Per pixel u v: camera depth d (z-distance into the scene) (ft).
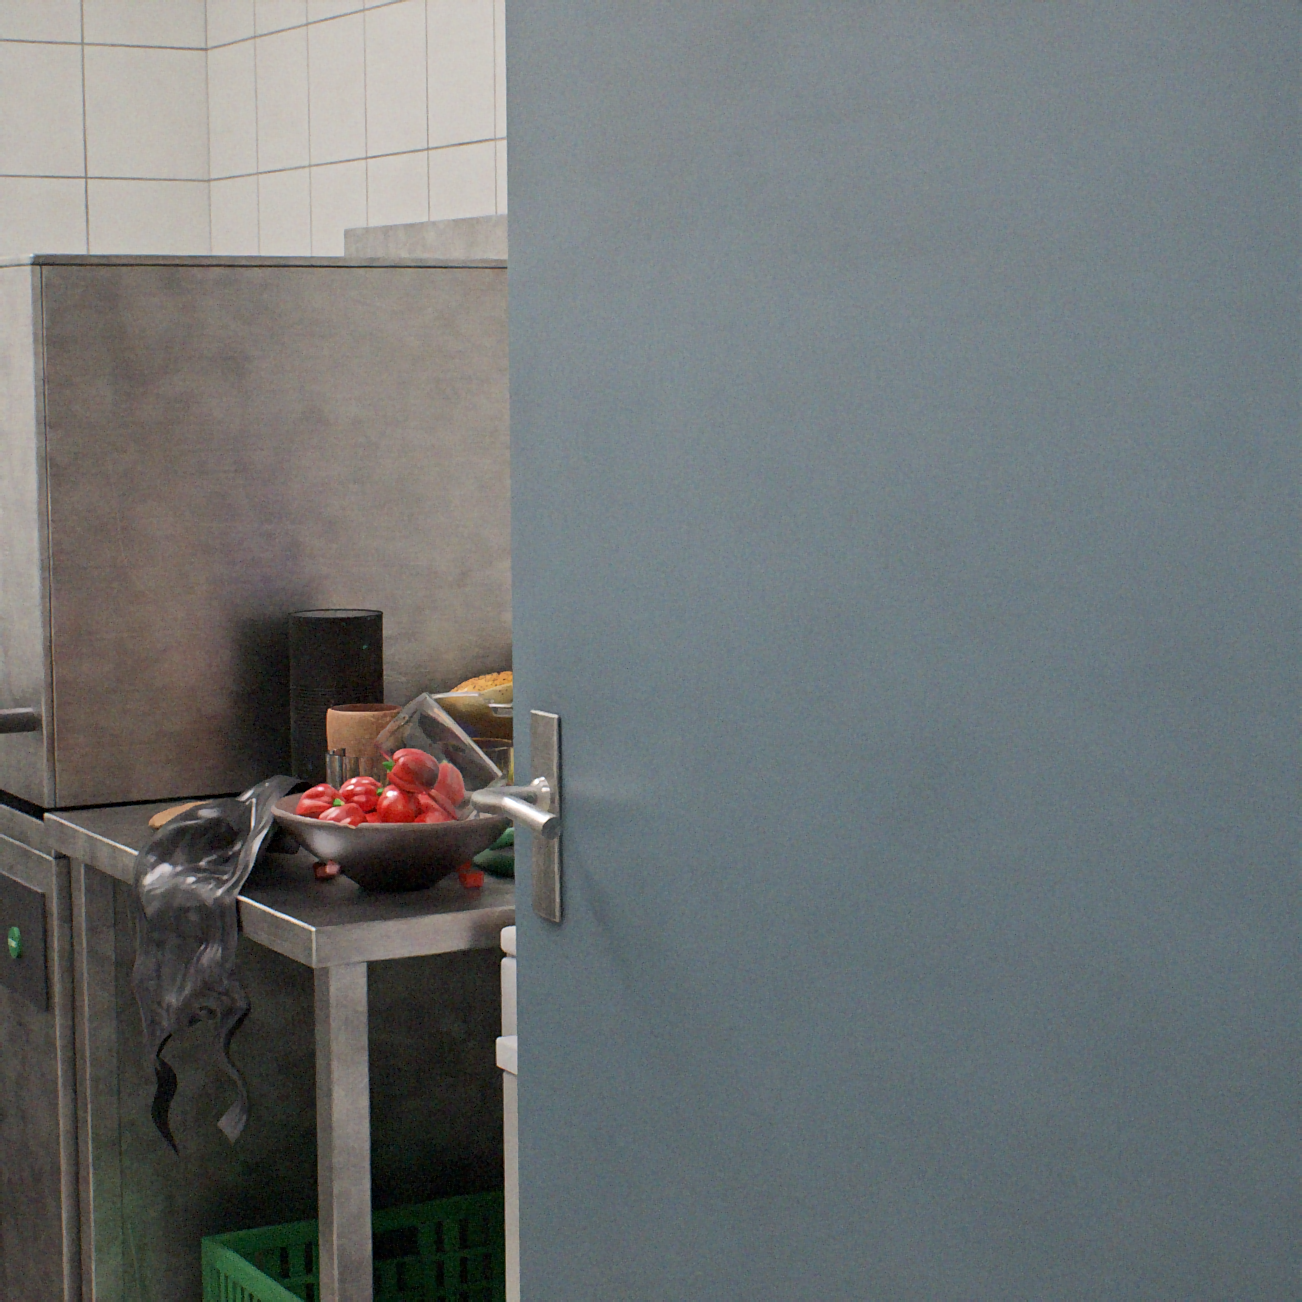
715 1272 6.401
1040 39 5.088
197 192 15.086
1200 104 4.711
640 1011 6.655
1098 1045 5.096
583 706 6.832
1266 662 4.640
